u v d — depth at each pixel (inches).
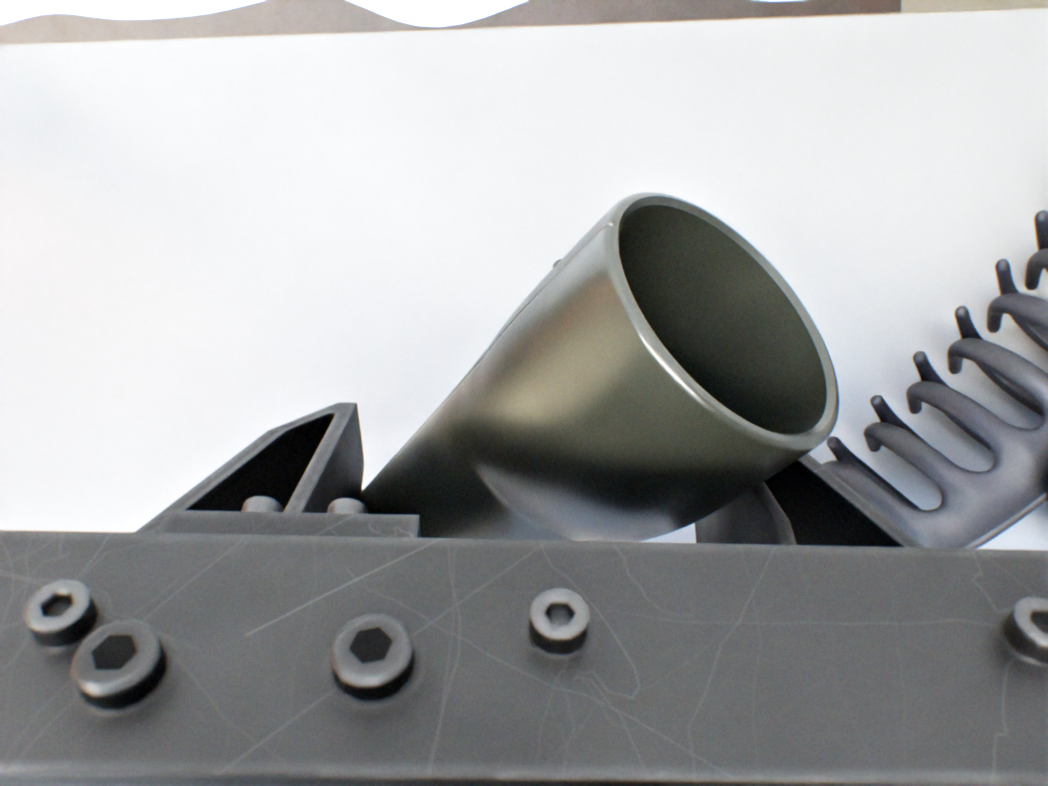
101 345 12.25
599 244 4.05
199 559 2.83
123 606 2.69
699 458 3.96
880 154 8.73
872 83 8.91
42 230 13.20
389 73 11.30
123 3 12.96
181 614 2.68
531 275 9.93
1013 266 8.07
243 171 11.91
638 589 2.81
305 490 4.33
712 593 2.81
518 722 2.46
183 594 2.73
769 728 2.48
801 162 9.02
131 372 11.93
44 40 64.92
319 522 3.14
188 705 2.46
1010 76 8.42
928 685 2.60
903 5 15.07
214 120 12.31
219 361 11.39
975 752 2.45
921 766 2.41
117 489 11.60
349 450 5.34
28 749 2.35
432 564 2.85
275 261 11.38
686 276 5.06
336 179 11.27
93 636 2.48
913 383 8.18
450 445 4.98
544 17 48.65
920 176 8.54
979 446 7.87
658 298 5.20
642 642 2.67
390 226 10.80
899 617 2.77
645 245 4.86
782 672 2.61
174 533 2.91
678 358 5.37
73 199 13.08
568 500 4.39
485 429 4.62
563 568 2.86
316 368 10.79
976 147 8.40
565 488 4.34
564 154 10.09
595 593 2.79
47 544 2.85
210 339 11.52
